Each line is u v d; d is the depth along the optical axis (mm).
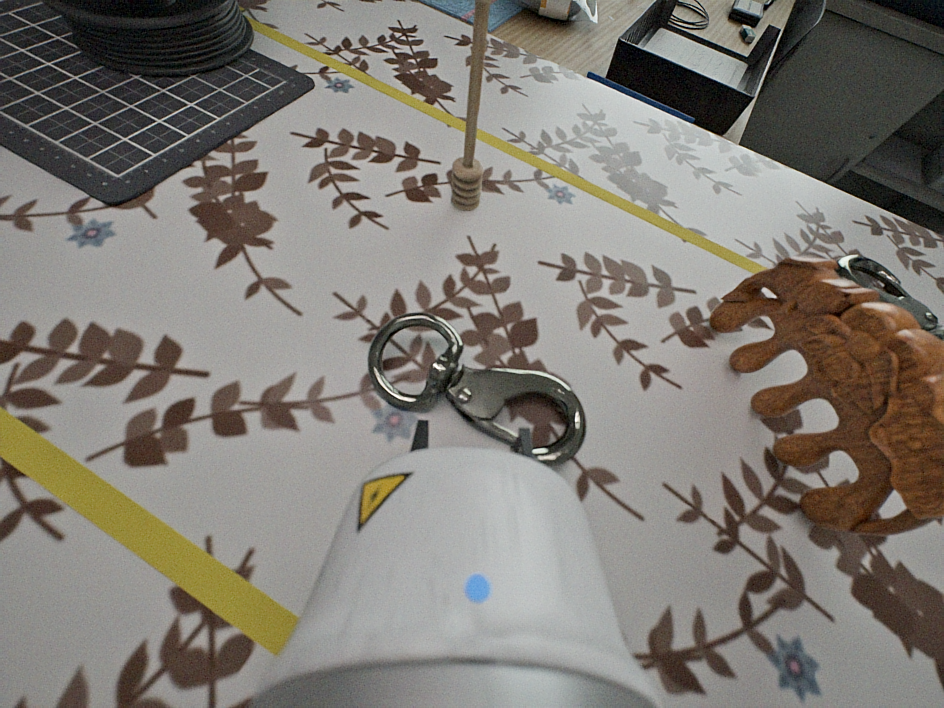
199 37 236
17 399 144
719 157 291
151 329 164
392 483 86
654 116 306
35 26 246
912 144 1360
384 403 163
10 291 163
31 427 140
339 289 187
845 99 1125
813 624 146
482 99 283
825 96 1142
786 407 168
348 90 265
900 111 1086
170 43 229
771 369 201
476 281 201
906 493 125
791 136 1259
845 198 289
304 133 238
